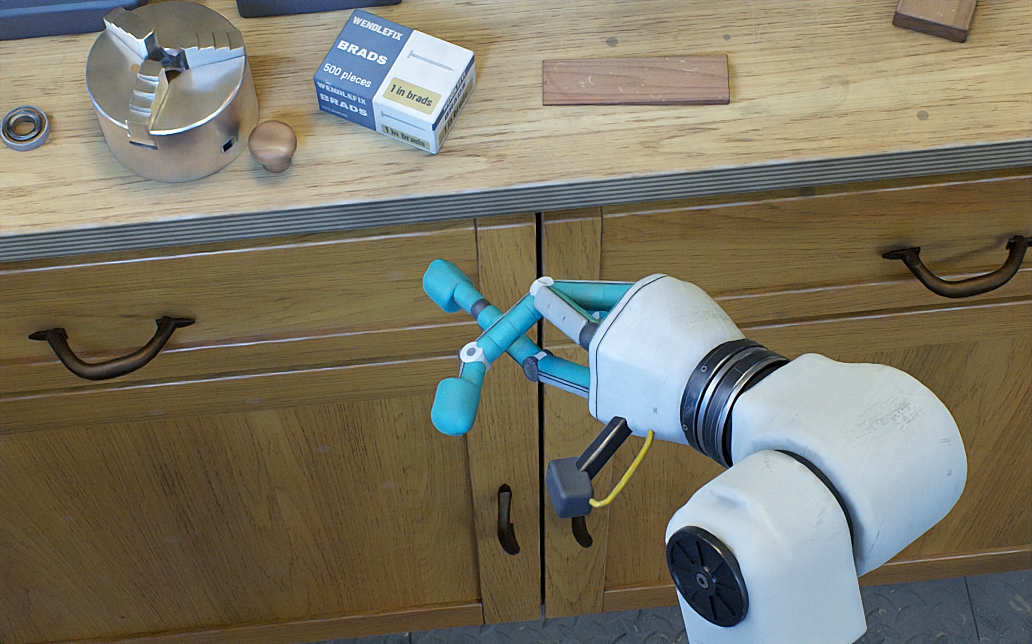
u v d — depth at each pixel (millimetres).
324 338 1297
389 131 1164
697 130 1168
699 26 1207
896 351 1417
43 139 1171
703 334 884
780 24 1206
